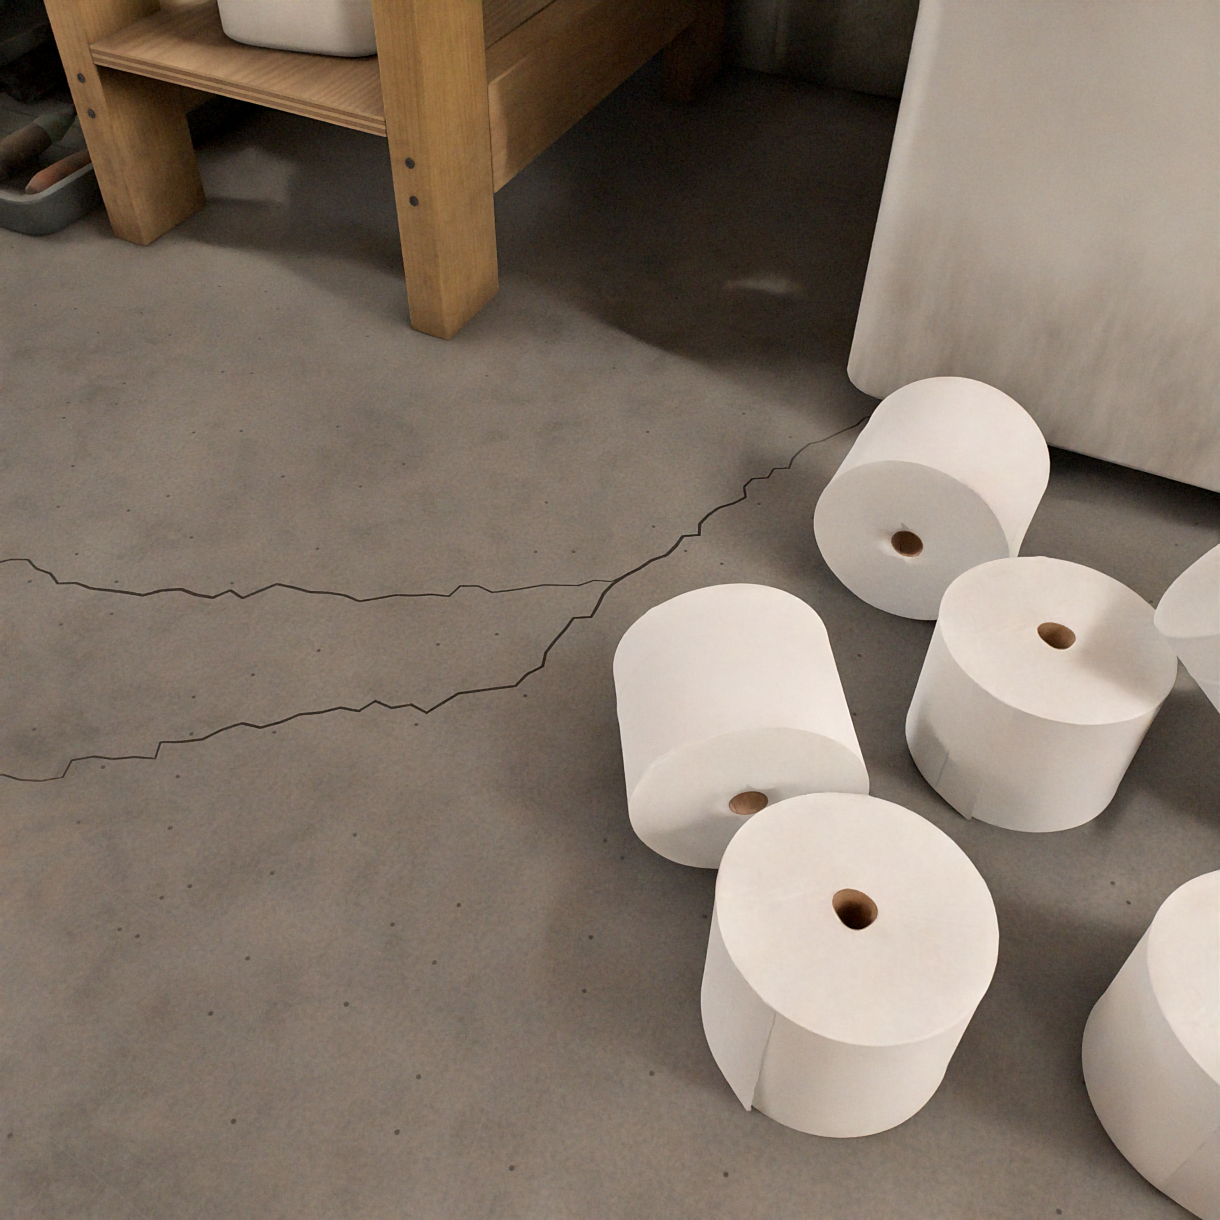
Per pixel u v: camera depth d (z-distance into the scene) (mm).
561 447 907
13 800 672
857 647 769
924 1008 495
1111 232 738
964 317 817
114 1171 536
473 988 600
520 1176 539
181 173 1102
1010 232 765
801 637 617
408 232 944
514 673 746
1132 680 625
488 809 674
